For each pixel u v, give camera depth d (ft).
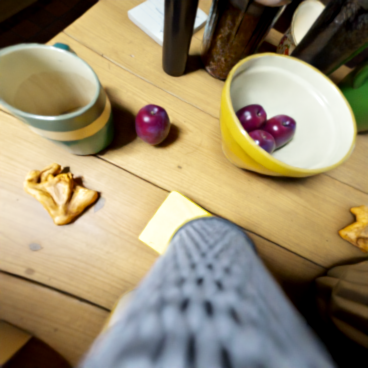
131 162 0.721
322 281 0.641
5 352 0.435
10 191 0.593
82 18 0.910
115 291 0.565
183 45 0.777
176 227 0.550
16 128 0.663
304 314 0.682
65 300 0.533
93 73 0.518
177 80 0.932
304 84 0.705
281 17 6.117
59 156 0.663
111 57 0.877
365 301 0.483
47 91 0.612
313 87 0.699
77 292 0.544
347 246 0.827
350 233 0.798
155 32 0.966
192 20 0.704
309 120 0.737
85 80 0.604
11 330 0.484
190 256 0.171
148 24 0.972
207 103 0.927
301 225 0.810
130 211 0.657
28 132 0.667
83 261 0.572
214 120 0.899
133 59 0.907
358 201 0.934
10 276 0.530
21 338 0.478
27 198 0.596
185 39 0.756
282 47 1.085
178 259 0.165
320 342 0.570
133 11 0.974
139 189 0.692
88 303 0.546
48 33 3.750
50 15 3.905
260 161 0.515
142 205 0.674
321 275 0.750
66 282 0.546
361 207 0.856
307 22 1.078
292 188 0.870
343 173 0.980
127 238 0.624
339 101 0.653
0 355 0.425
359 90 0.898
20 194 0.595
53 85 0.611
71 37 0.866
